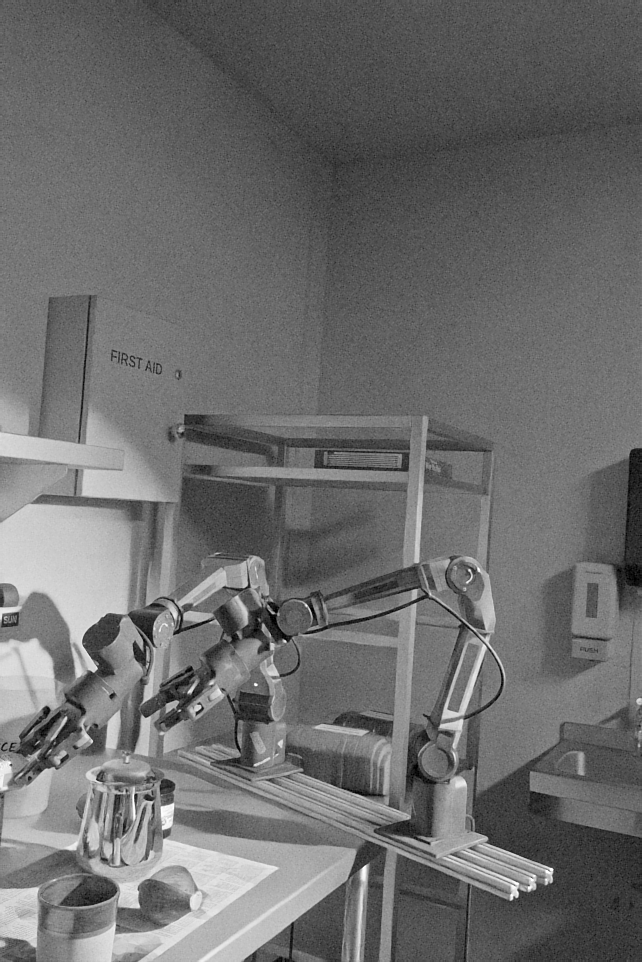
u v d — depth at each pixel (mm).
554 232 2408
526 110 2295
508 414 2434
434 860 1311
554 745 2321
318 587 2666
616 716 2256
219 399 2234
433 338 2549
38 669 1717
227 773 1671
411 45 2019
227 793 1598
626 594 2264
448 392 2517
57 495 1745
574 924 2269
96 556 1852
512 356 2439
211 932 1066
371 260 2655
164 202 2007
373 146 2574
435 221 2569
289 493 2572
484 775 2400
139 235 1934
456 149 2554
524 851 2338
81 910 927
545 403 2390
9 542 1640
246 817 1477
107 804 1181
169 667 2091
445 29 1945
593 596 2209
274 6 1899
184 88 2056
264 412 2430
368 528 2603
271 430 2468
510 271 2458
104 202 1832
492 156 2503
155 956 998
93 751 1814
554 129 2392
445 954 2417
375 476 1767
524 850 2339
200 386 2159
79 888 1007
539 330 2410
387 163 2652
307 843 1377
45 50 1672
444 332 2535
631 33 1915
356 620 1367
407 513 1704
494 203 2491
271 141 2408
